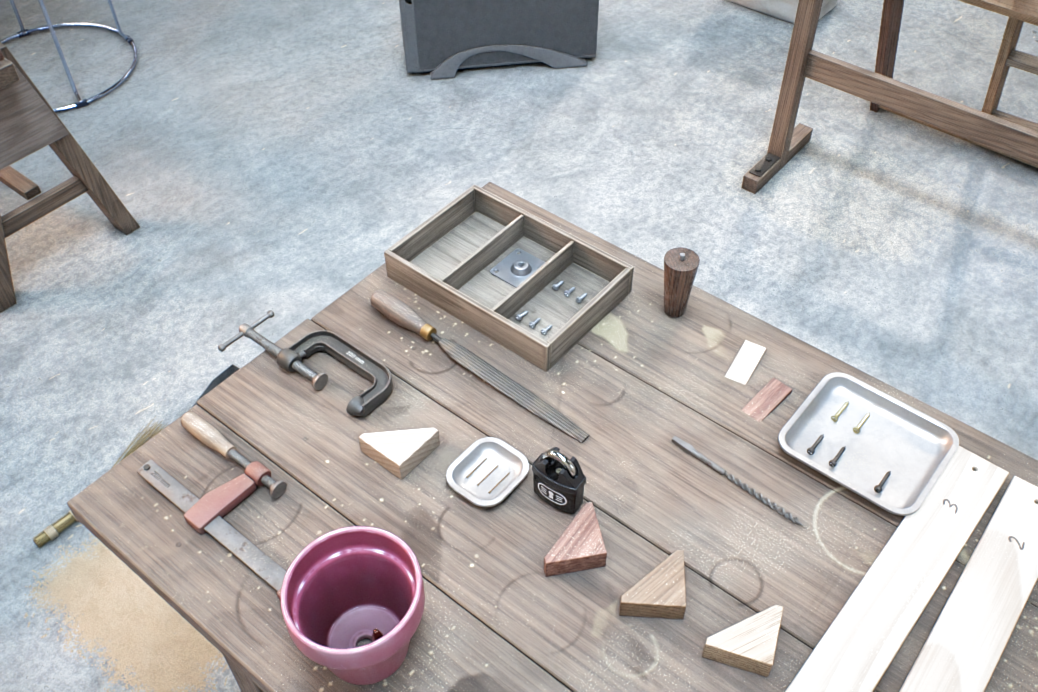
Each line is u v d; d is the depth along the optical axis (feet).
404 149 9.686
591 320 4.566
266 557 3.774
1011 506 3.881
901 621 3.557
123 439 7.311
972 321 8.034
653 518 3.918
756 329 4.608
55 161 9.614
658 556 3.803
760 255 8.596
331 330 4.633
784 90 8.821
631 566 3.774
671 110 10.086
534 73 10.576
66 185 8.222
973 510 3.870
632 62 10.702
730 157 9.545
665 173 9.387
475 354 4.468
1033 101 10.127
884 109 9.934
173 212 9.073
